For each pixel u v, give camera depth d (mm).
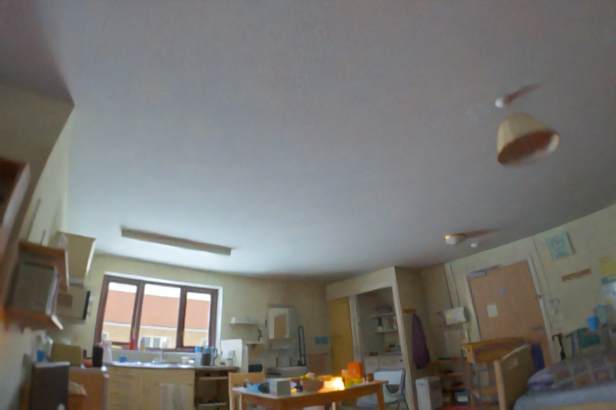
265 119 1692
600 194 2786
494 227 3473
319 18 1151
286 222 3022
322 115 1684
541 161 2172
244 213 2794
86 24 1050
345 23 1175
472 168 2244
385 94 1552
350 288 5414
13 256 1036
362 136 1865
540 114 1680
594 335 2520
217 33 1186
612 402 1040
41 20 973
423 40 1249
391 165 2173
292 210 2779
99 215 2709
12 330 1128
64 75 1270
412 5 1094
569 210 3141
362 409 4295
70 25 1035
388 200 2680
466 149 2017
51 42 1086
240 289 4853
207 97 1515
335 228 3223
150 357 3600
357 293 5229
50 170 1400
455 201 2761
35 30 1008
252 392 2198
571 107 1604
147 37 1163
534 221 3384
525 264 3868
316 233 3332
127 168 2043
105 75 1315
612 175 2404
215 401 3530
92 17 1027
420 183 2427
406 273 4945
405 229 3353
